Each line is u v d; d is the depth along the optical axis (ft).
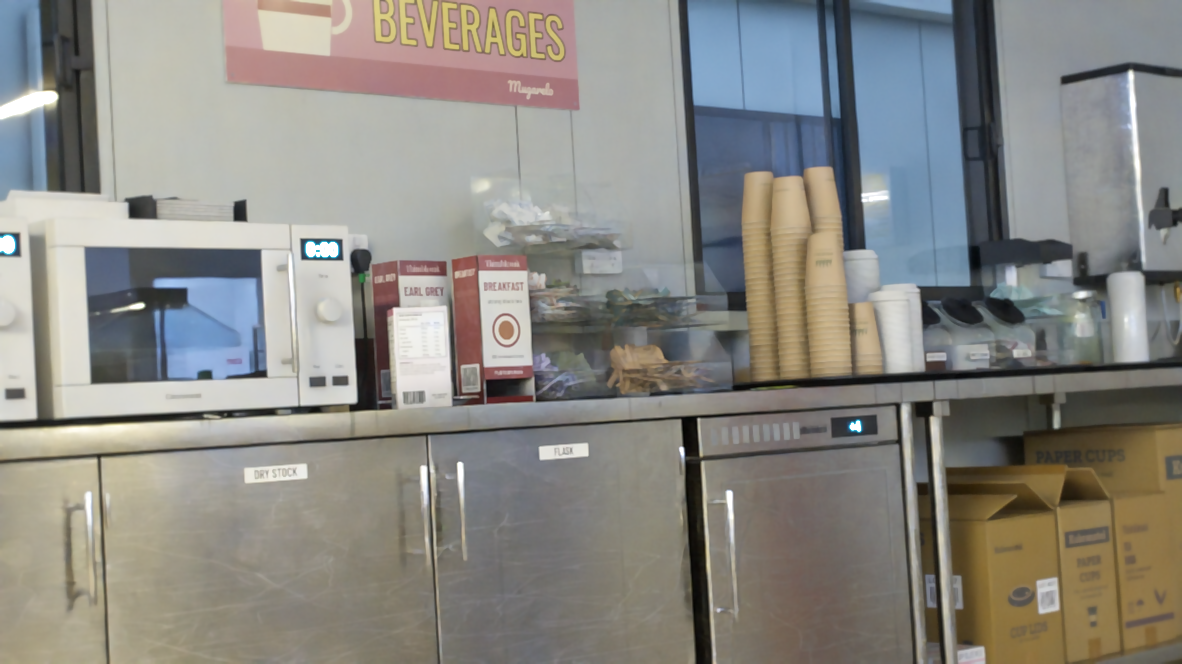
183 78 11.243
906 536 12.564
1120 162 16.773
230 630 9.084
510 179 12.862
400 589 9.759
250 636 9.154
